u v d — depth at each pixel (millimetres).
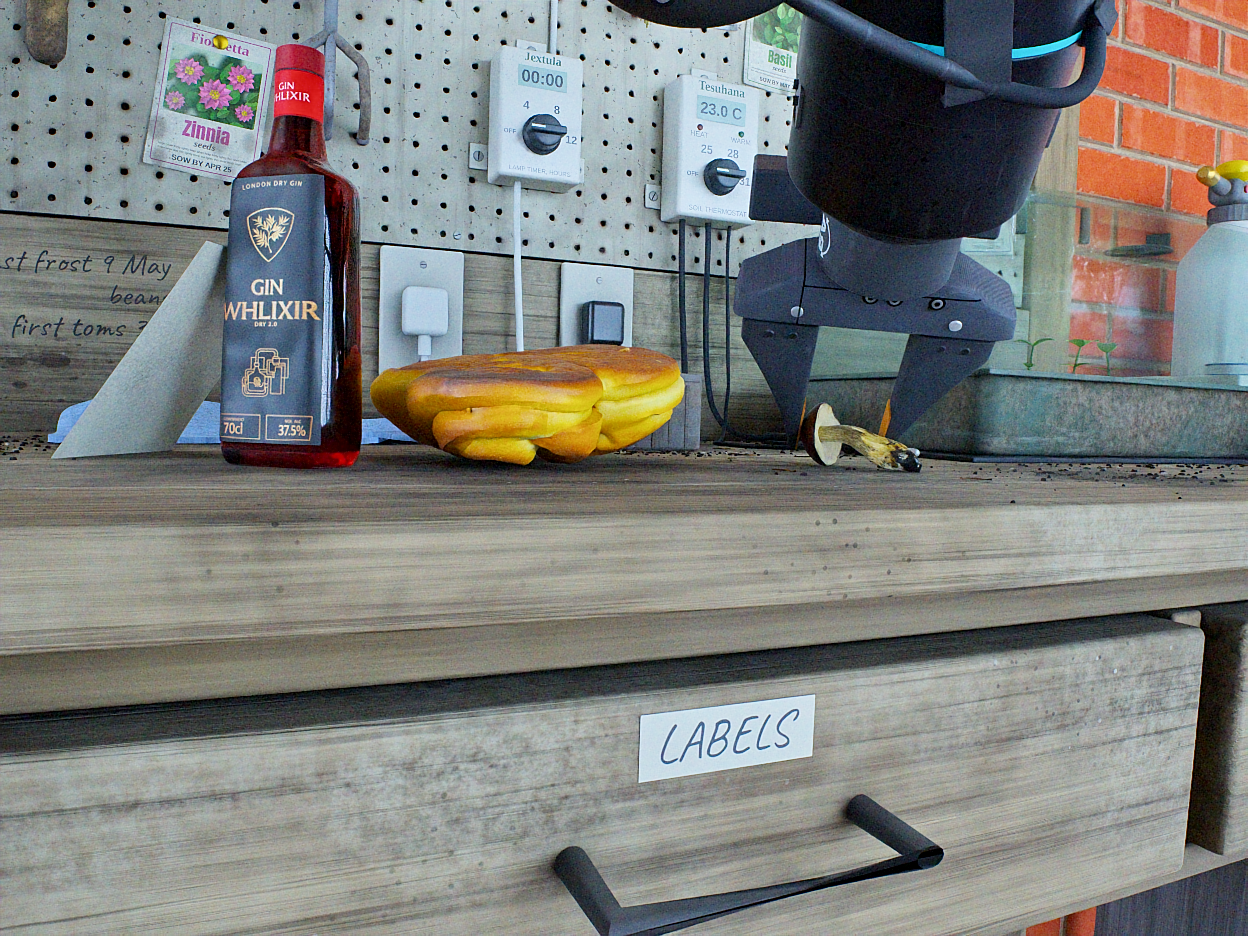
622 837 251
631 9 266
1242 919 973
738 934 269
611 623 264
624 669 274
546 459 402
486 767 233
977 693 300
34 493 238
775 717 268
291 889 215
